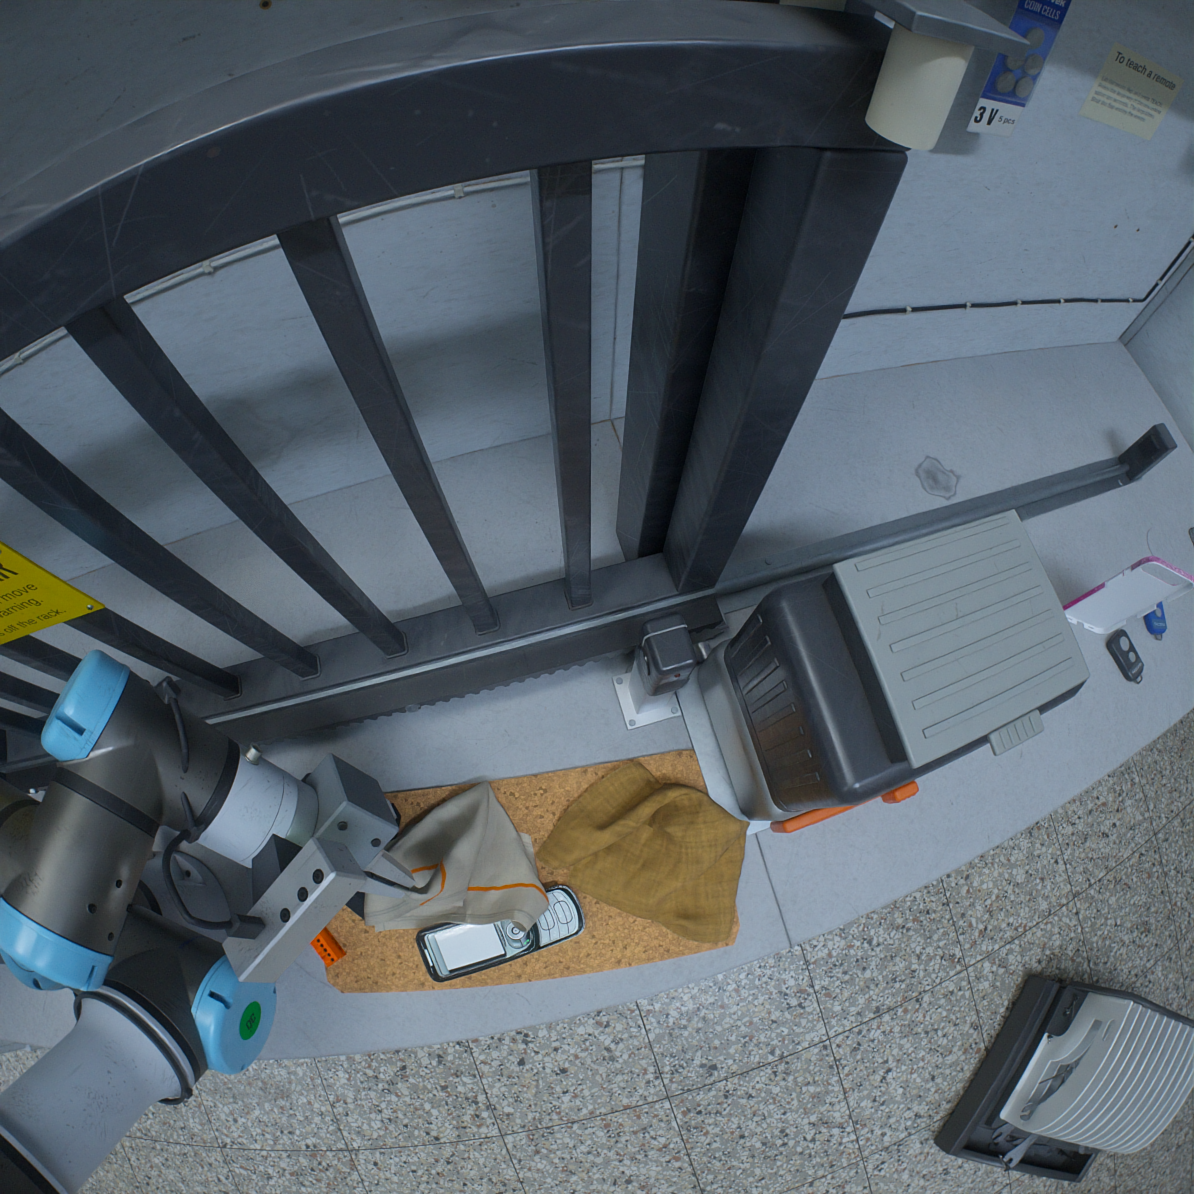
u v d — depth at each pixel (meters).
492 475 0.627
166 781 0.246
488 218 0.385
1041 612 0.308
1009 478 0.642
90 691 0.223
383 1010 0.428
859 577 0.315
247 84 0.105
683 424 0.356
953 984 0.874
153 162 0.094
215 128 0.096
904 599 0.310
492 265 0.425
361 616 0.378
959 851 0.484
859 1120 0.776
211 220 0.115
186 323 0.367
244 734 0.449
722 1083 0.821
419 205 0.357
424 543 0.596
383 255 0.385
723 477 0.322
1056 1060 0.669
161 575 0.261
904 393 0.684
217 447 0.205
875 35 0.121
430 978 0.438
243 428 0.489
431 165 0.125
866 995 0.877
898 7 0.088
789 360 0.240
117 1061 0.199
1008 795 0.502
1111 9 0.239
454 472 0.628
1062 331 0.704
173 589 0.276
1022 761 0.515
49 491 0.181
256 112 0.097
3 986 0.378
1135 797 0.993
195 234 0.116
